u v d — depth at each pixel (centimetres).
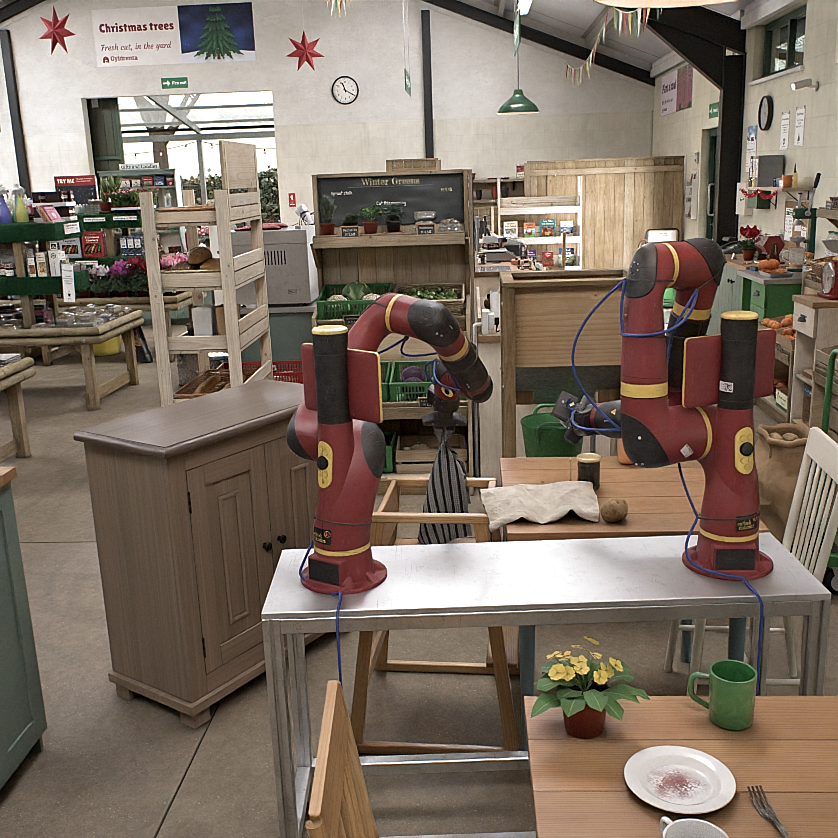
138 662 310.2
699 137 1094.7
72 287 749.8
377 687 321.4
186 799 266.4
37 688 284.9
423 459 512.5
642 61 1352.3
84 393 796.2
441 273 545.2
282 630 210.6
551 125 1381.1
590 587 216.4
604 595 212.1
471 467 504.9
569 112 1375.2
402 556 237.9
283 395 335.5
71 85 1404.8
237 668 313.5
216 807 262.6
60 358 964.0
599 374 377.7
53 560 441.1
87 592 404.9
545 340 355.8
